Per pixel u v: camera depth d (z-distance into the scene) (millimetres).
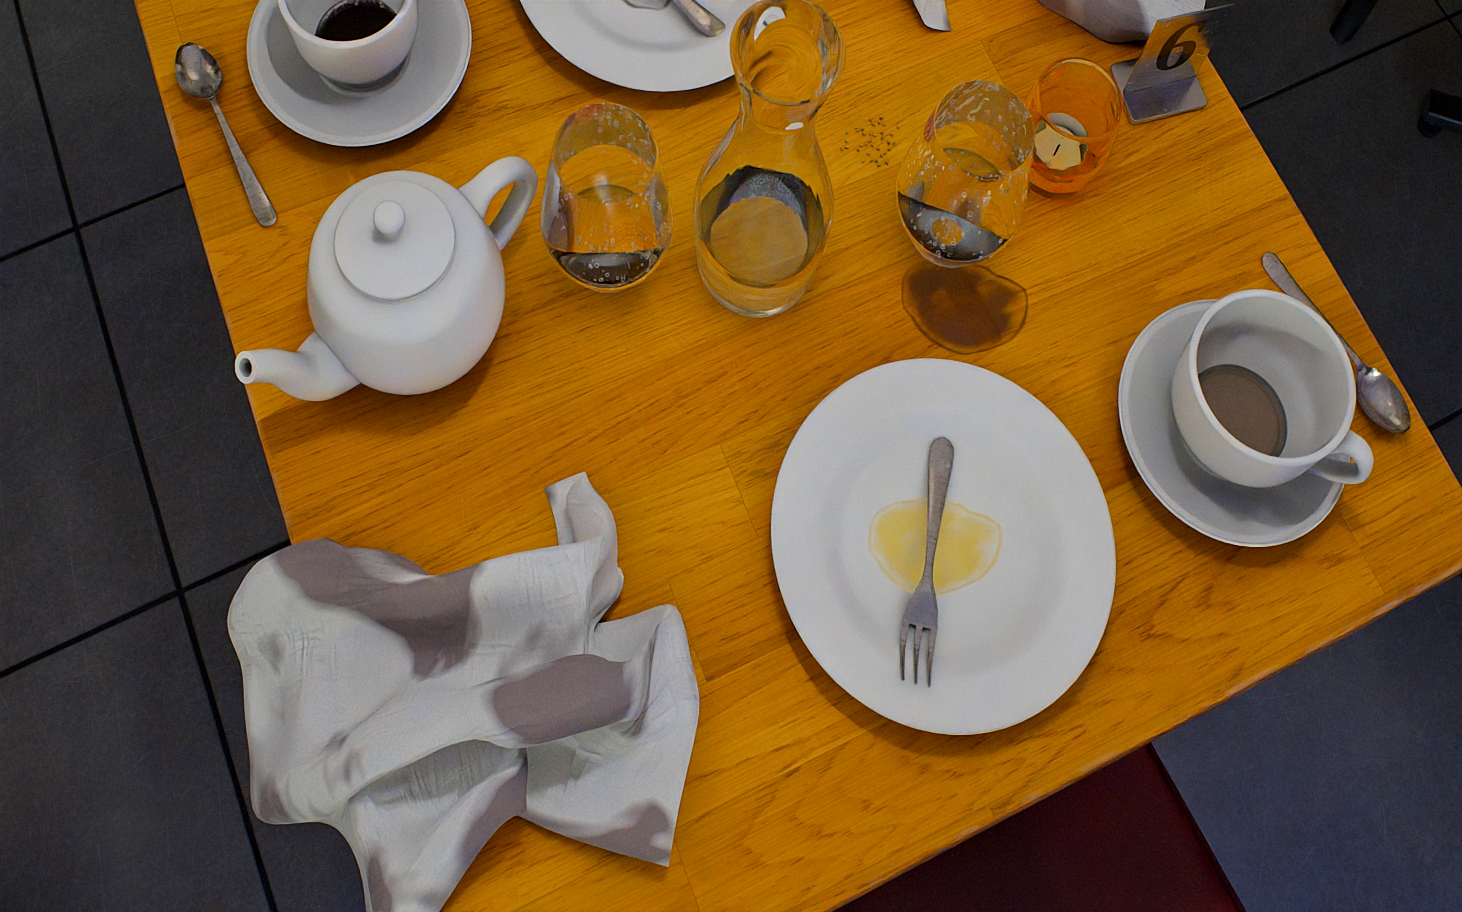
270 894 1458
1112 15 965
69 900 1439
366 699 781
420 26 941
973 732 781
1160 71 958
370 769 741
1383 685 1622
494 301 809
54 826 1464
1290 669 1621
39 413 1630
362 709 778
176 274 1706
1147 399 872
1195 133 965
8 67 1798
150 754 1499
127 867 1455
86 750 1495
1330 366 831
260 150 909
